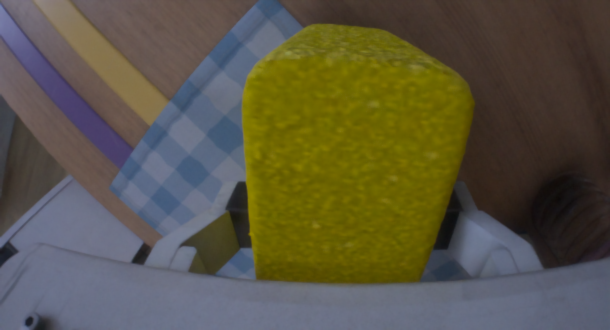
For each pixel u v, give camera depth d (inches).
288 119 2.54
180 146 7.32
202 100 6.75
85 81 6.63
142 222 8.72
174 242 3.10
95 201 48.71
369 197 2.86
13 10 5.57
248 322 2.03
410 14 5.69
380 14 5.74
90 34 6.03
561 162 6.97
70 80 6.62
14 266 2.23
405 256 3.19
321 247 3.18
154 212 8.43
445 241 3.71
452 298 2.10
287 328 1.99
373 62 2.33
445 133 2.52
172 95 6.75
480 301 2.03
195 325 1.99
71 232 41.24
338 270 3.33
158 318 2.01
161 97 6.77
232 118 6.92
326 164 2.71
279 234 3.13
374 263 3.26
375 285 2.32
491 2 5.39
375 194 2.84
